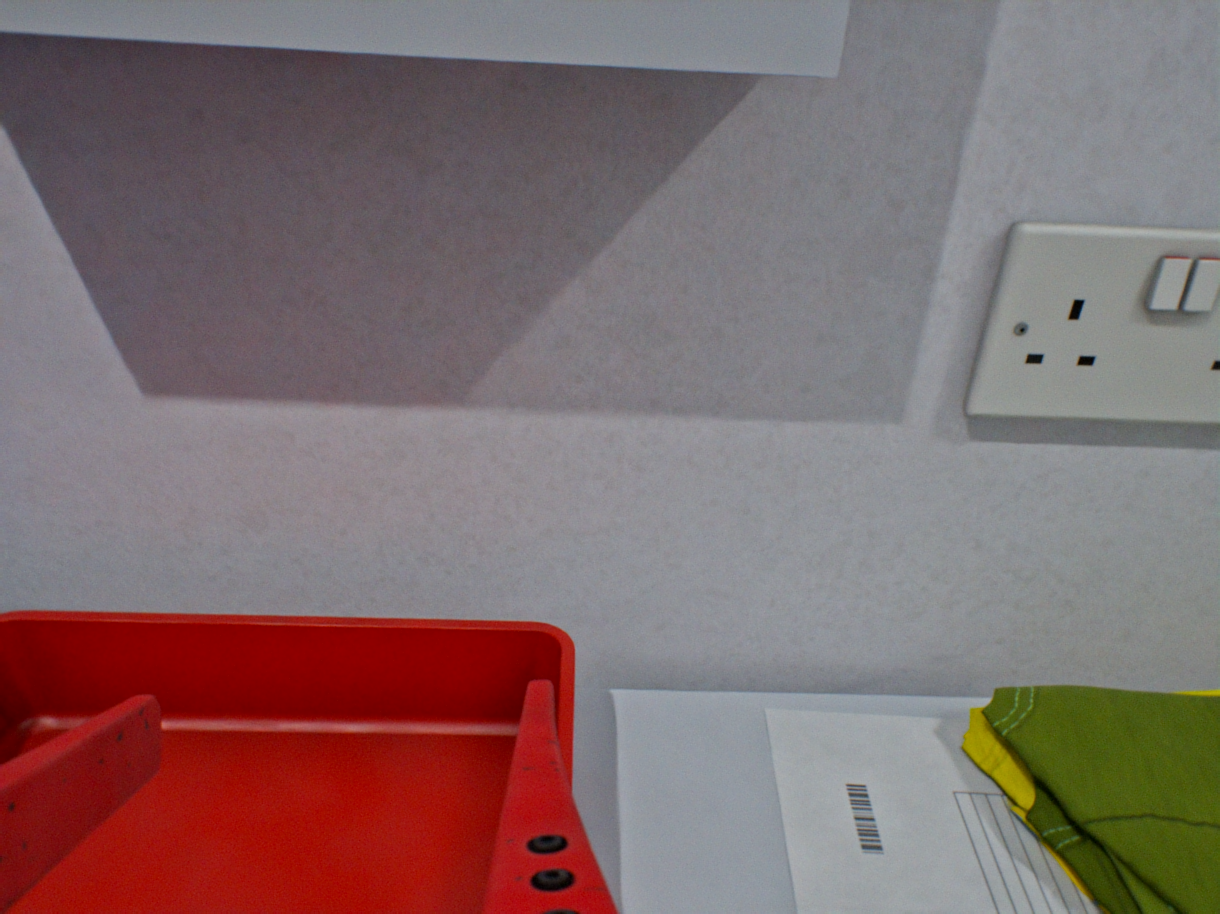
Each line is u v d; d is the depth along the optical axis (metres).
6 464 0.416
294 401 0.404
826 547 0.449
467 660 0.423
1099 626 0.478
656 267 0.377
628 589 0.459
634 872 0.379
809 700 0.470
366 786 0.407
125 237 0.366
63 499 0.426
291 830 0.386
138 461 0.417
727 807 0.410
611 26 0.260
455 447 0.417
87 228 0.364
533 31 0.260
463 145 0.352
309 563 0.447
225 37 0.259
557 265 0.376
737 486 0.431
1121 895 0.359
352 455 0.418
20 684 0.420
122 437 0.410
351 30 0.259
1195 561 0.458
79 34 0.258
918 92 0.346
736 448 0.420
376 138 0.350
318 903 0.358
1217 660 0.491
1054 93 0.347
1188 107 0.351
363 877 0.368
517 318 0.387
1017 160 0.359
